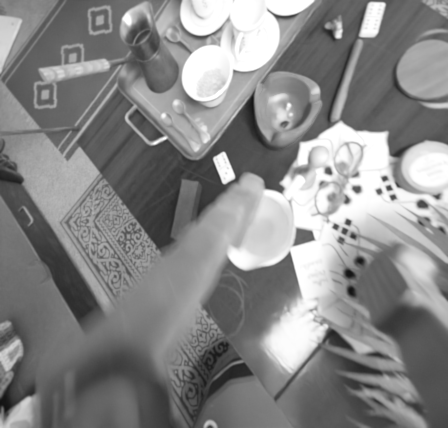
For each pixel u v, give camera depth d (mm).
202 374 867
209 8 355
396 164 284
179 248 61
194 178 351
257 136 337
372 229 283
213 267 63
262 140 320
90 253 1063
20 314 679
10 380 533
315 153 226
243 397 590
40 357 636
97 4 1289
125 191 376
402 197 281
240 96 349
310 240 299
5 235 844
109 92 1183
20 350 583
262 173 327
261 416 574
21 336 639
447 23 301
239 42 306
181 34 392
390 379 184
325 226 296
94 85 1213
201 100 309
